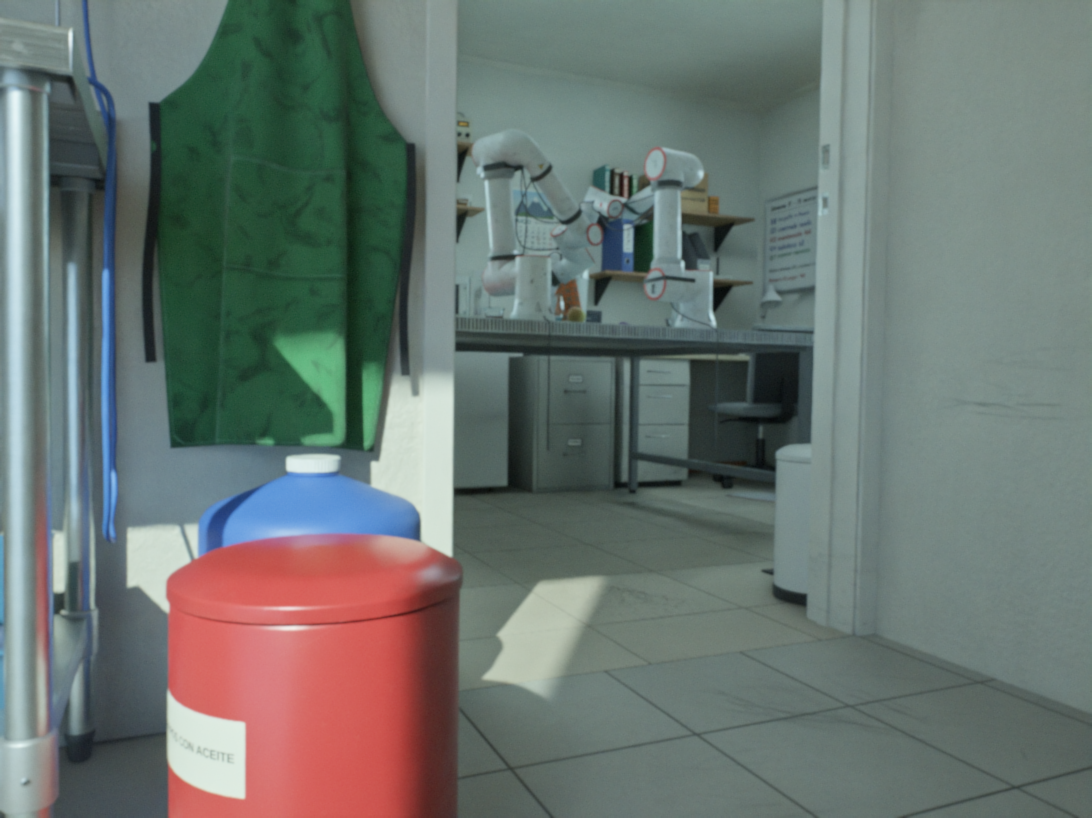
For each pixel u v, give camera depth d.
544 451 4.374
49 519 0.821
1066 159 1.551
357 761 0.785
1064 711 1.520
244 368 1.310
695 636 1.936
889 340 1.936
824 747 1.354
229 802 0.775
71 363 1.232
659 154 2.970
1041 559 1.597
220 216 1.338
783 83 5.107
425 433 1.517
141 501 1.345
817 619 2.053
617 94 5.150
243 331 1.309
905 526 1.894
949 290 1.786
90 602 1.260
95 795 1.164
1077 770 1.287
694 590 2.366
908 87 1.885
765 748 1.347
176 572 0.864
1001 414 1.674
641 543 3.044
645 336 2.880
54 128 1.097
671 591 2.350
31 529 0.804
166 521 1.361
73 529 1.241
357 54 1.406
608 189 4.926
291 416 1.343
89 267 1.242
